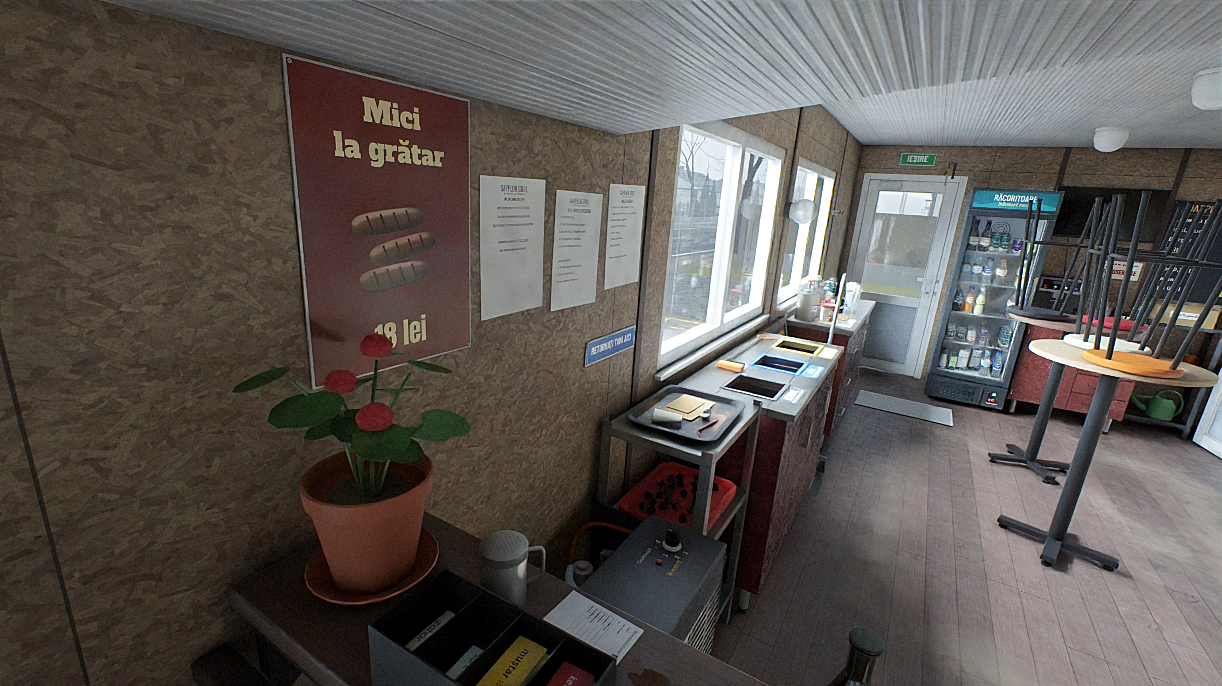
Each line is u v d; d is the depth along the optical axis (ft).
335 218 2.656
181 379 2.234
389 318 3.045
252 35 2.169
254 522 2.620
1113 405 14.030
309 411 2.187
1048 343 8.941
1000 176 15.978
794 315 12.030
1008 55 2.904
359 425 2.211
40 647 2.011
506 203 3.698
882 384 17.321
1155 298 10.192
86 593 2.099
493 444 4.100
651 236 5.715
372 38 2.258
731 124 7.154
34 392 1.861
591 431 5.414
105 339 1.998
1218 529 10.087
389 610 2.081
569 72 2.856
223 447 2.429
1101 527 9.888
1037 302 14.917
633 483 6.616
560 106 3.605
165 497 2.269
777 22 2.282
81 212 1.874
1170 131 11.754
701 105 3.761
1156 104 9.364
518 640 2.057
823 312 11.934
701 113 4.023
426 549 2.831
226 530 2.512
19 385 1.826
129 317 2.046
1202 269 14.144
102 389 2.019
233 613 2.618
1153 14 2.386
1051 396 11.577
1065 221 15.227
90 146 1.861
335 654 2.214
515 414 4.265
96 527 2.086
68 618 2.066
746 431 6.498
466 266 3.477
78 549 2.051
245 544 2.603
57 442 1.939
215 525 2.465
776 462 6.377
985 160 16.087
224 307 2.320
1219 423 13.536
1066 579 8.364
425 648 1.982
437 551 2.761
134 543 2.205
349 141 2.640
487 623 2.257
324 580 2.593
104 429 2.047
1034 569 8.554
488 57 2.561
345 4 1.926
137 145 1.968
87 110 1.837
